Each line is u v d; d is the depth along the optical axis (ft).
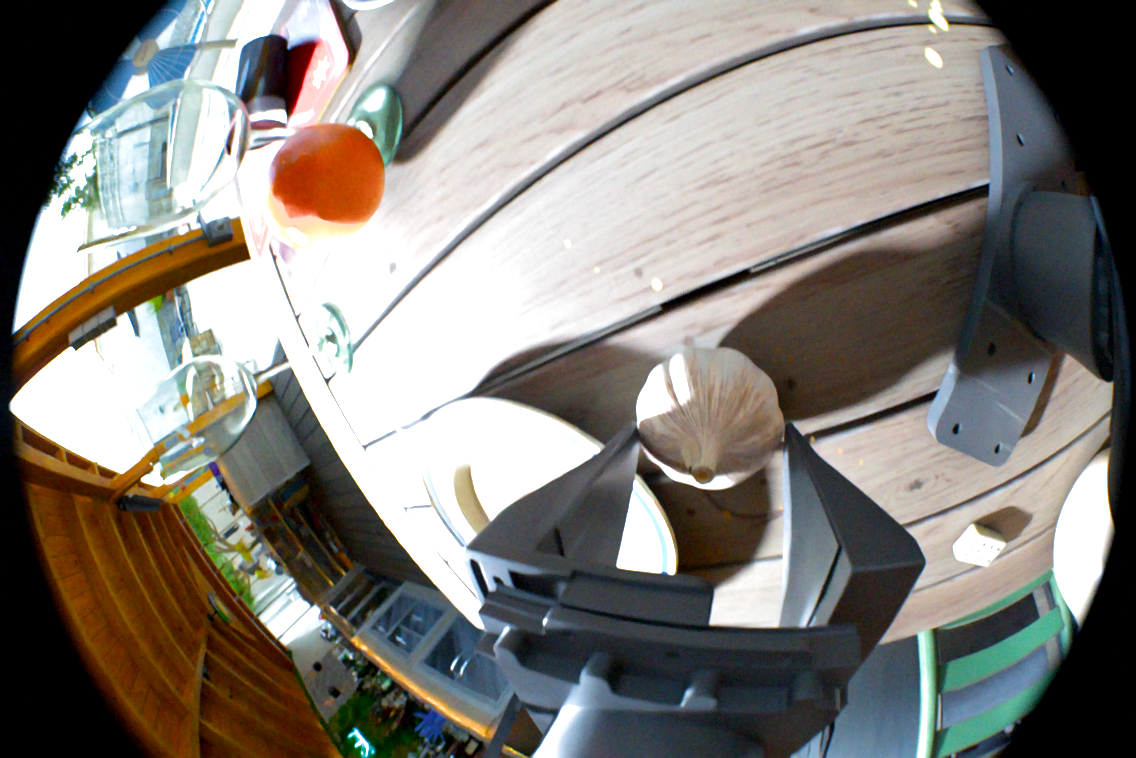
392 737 5.968
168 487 7.195
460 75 0.432
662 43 0.299
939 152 0.191
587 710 0.181
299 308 0.959
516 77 0.395
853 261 0.331
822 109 0.258
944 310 0.280
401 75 0.452
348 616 8.996
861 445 0.417
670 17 0.271
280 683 8.528
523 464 0.718
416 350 0.742
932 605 0.417
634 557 0.661
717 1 0.230
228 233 2.309
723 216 0.388
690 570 0.689
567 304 0.540
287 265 0.893
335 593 11.105
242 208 0.948
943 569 0.387
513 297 0.576
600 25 0.311
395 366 0.804
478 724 4.101
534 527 0.275
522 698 0.219
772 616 0.645
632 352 0.530
